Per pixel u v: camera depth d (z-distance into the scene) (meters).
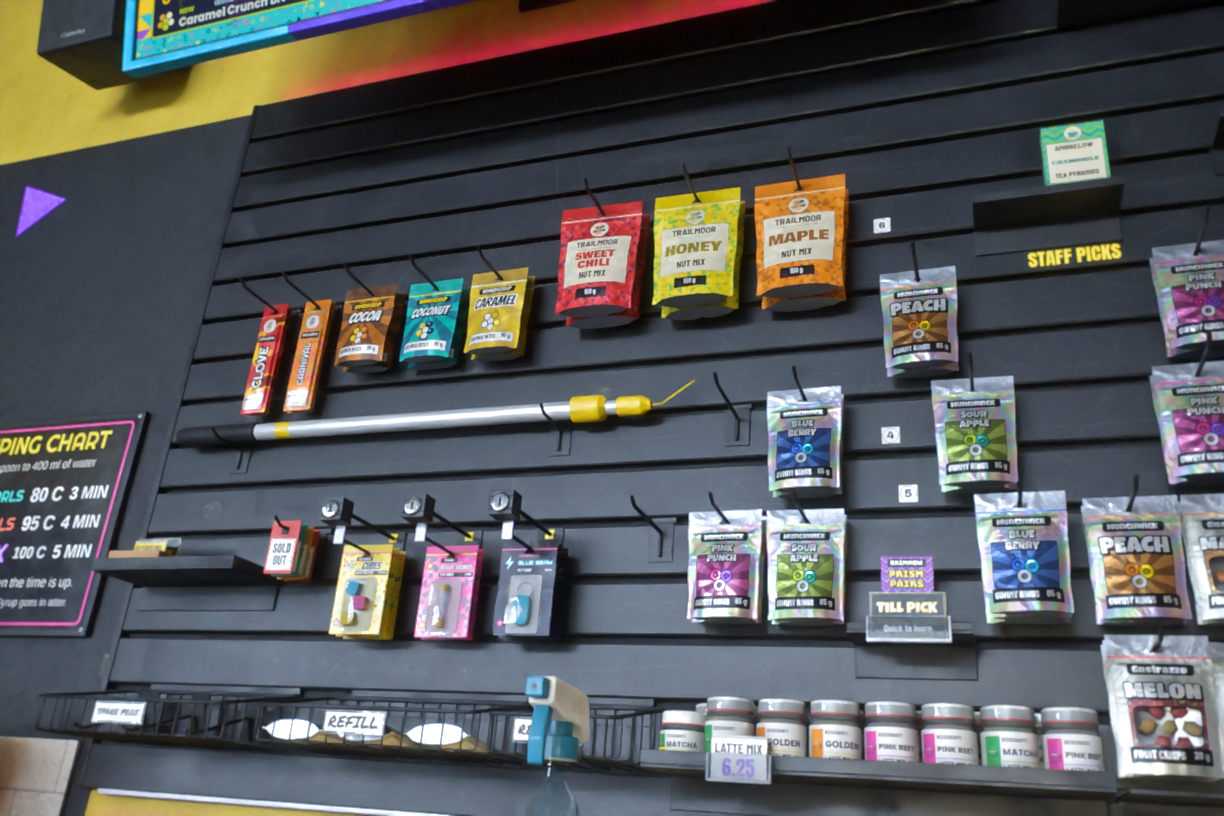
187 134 2.009
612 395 1.420
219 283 1.802
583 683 1.270
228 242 1.816
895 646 1.158
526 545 1.287
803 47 1.547
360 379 1.585
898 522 1.216
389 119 1.798
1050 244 1.285
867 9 1.535
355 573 1.376
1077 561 1.132
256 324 1.709
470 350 1.463
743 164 1.501
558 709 0.845
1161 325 1.202
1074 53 1.385
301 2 1.502
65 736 1.532
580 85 1.674
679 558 1.292
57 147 2.141
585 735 0.888
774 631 1.215
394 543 1.442
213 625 1.496
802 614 1.154
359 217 1.727
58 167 2.112
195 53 1.553
